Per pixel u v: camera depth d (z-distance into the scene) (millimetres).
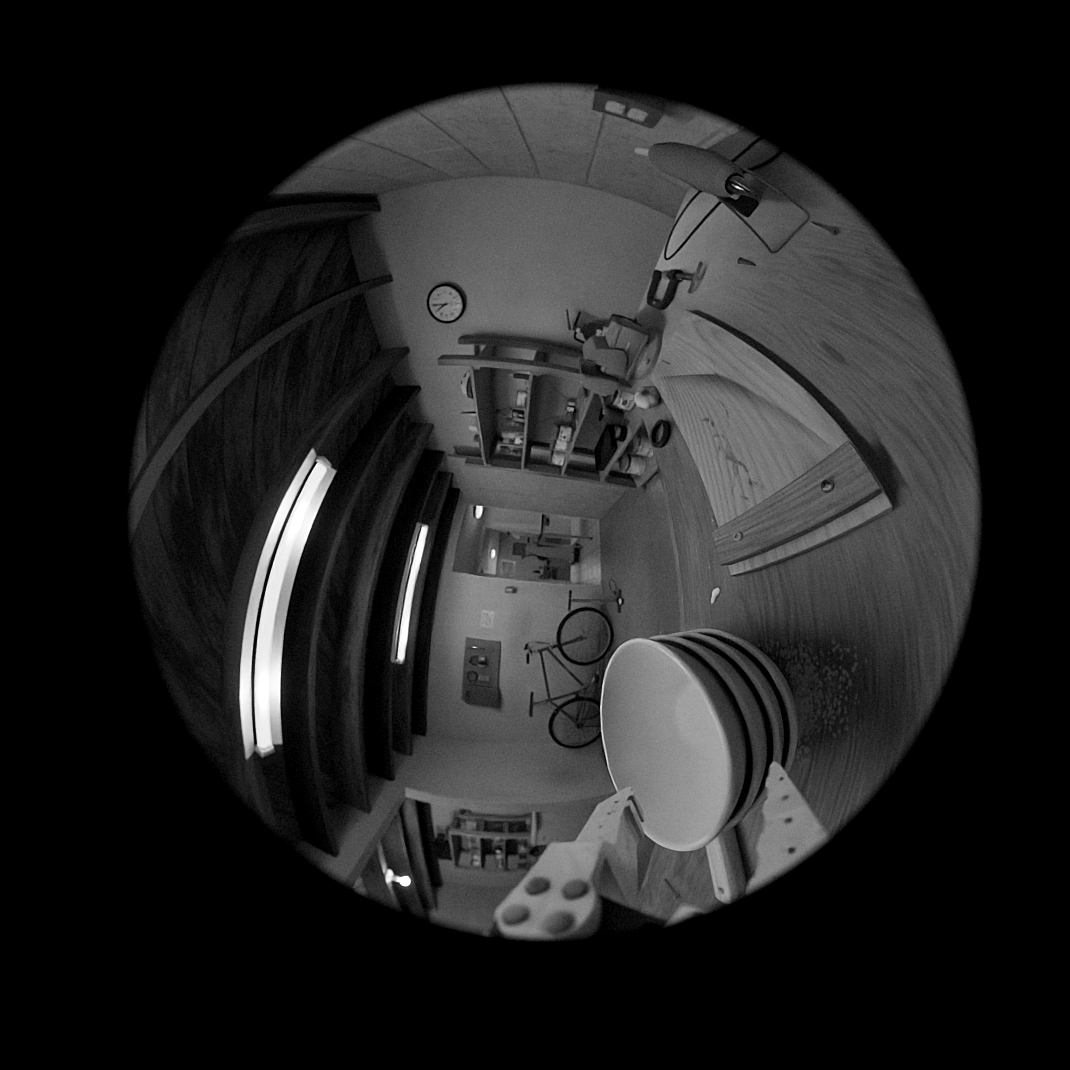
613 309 807
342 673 701
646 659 138
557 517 4808
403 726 1094
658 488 1665
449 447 1940
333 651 743
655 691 133
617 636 1944
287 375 376
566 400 1431
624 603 1956
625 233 433
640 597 1697
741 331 133
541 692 1903
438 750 1169
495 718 1667
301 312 242
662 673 131
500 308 824
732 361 142
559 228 444
